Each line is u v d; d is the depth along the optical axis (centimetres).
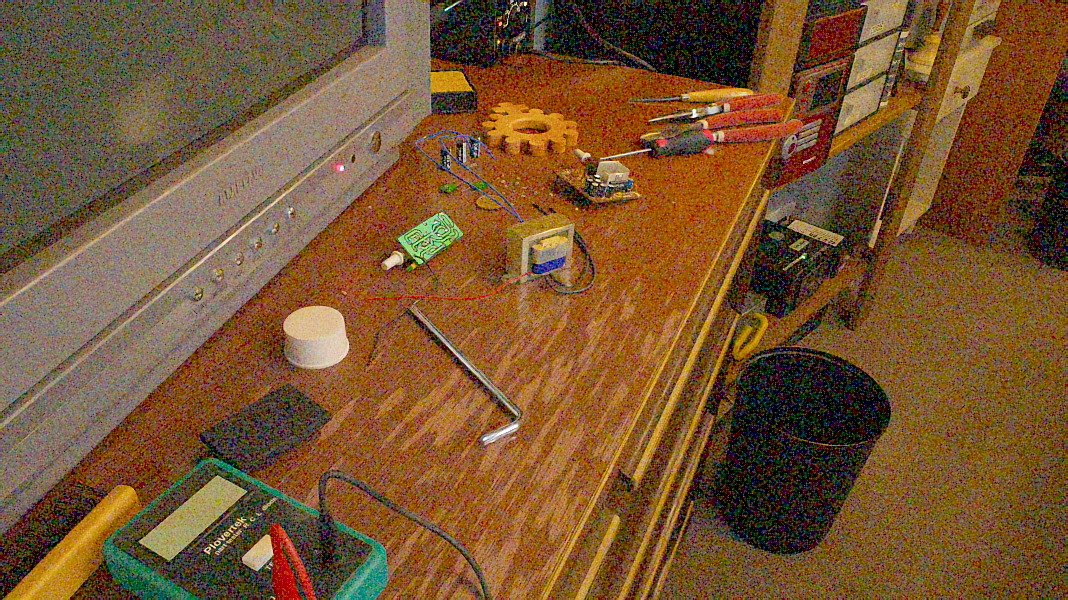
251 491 38.3
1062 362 189.3
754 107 88.4
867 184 196.2
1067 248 222.3
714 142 84.1
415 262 60.3
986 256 231.0
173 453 43.7
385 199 69.9
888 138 188.2
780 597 131.3
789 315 166.7
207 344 51.9
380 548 36.2
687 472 110.8
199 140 47.1
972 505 149.9
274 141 52.6
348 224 65.9
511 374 50.8
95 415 40.5
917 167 176.4
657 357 53.0
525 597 37.3
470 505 41.7
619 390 50.0
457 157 76.6
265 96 52.7
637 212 70.0
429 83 76.9
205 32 45.1
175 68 43.4
